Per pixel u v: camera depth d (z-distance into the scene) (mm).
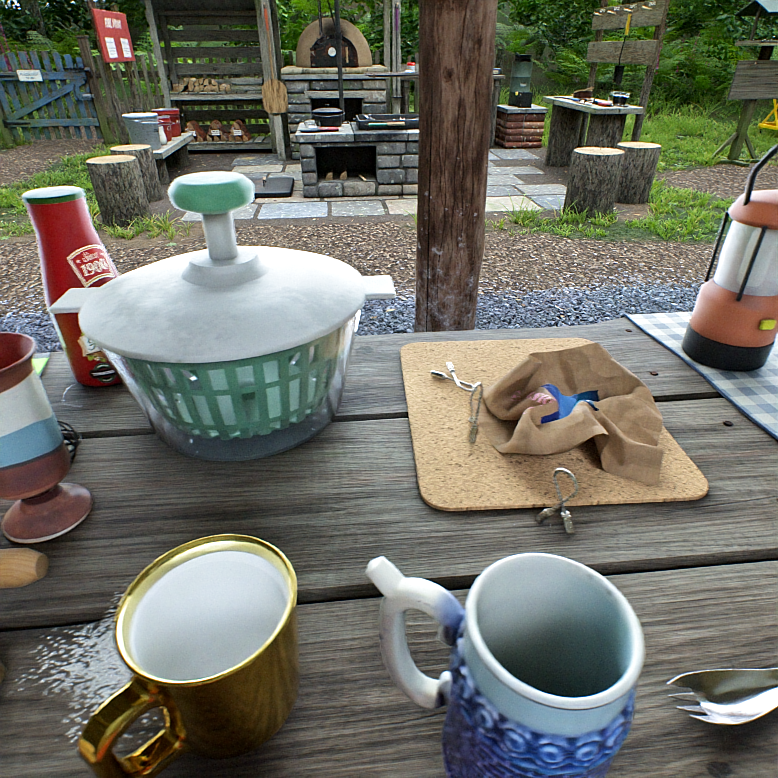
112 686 326
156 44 5869
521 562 242
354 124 4838
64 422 507
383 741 301
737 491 469
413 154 4483
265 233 3715
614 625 228
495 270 3082
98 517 446
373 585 389
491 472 483
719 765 290
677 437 534
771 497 463
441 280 1797
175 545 420
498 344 692
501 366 644
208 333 417
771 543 419
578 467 489
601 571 404
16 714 314
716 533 428
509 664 292
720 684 324
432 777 286
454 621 243
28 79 6767
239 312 433
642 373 638
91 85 6872
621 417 526
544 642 276
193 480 484
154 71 6871
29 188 4961
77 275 552
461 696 224
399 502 459
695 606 372
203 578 314
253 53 6436
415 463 502
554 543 420
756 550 415
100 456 513
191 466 500
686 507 453
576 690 274
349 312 468
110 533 431
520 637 278
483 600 240
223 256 481
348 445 525
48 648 349
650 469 470
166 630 304
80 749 234
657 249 3389
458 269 1770
